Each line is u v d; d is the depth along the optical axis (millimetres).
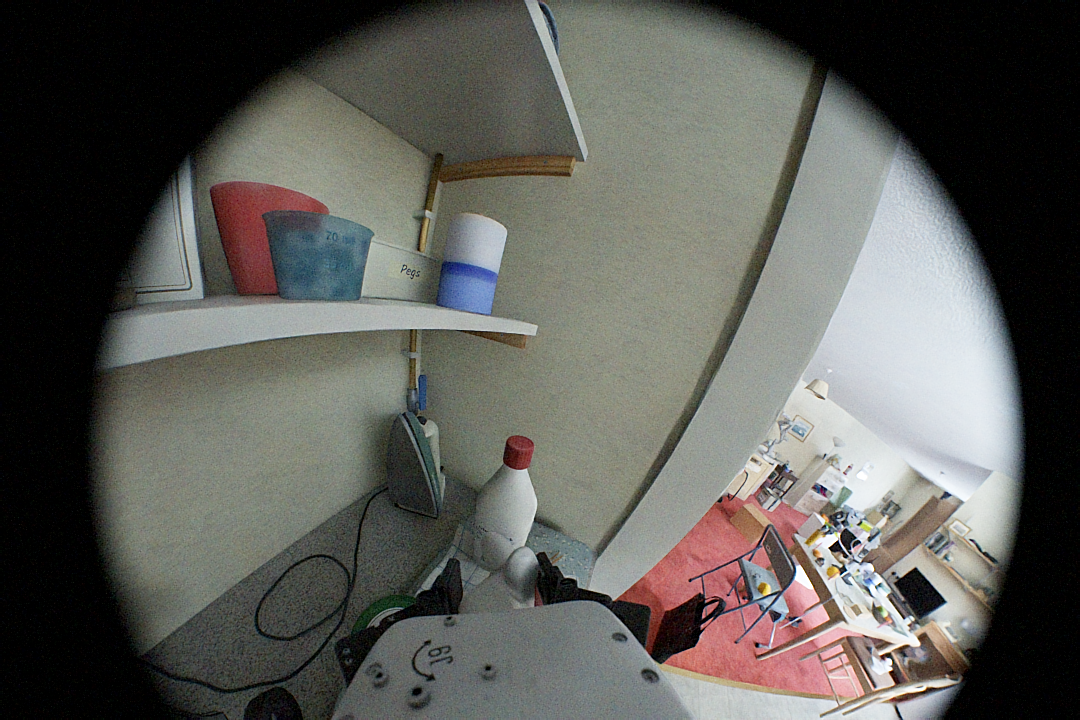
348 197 163
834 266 141
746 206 163
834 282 150
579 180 217
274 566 231
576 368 355
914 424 1093
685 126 134
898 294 399
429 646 53
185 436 102
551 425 418
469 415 478
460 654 51
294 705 111
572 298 307
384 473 489
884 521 2574
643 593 1329
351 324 99
